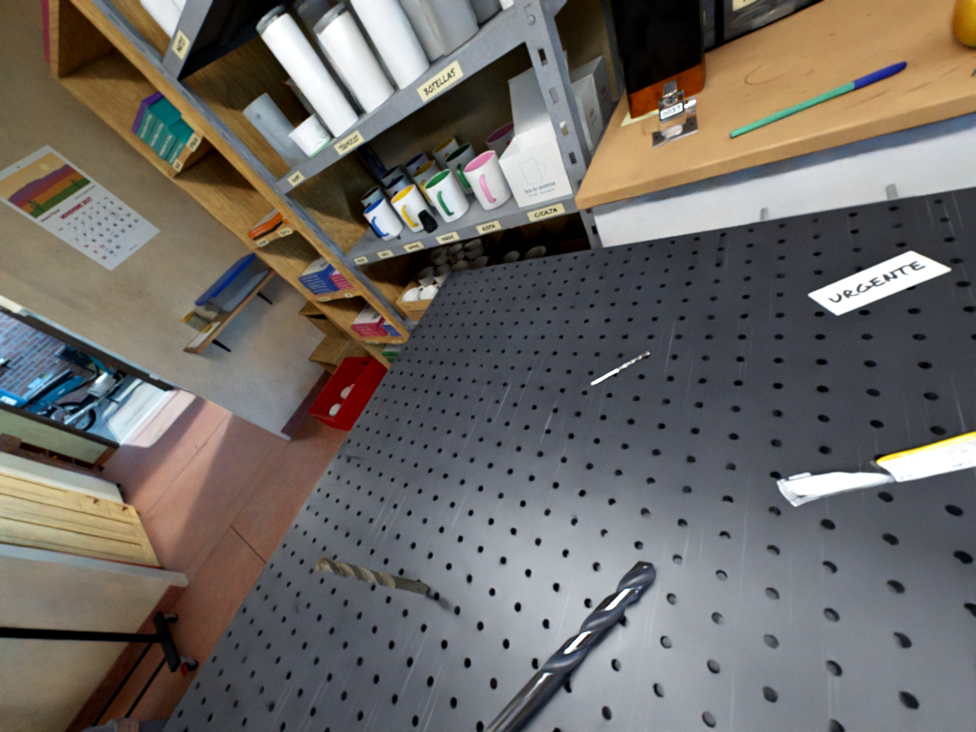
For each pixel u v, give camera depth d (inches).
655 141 19.85
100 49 39.37
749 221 18.46
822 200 16.42
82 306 60.99
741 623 8.00
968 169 13.69
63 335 151.07
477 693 9.71
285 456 86.42
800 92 16.21
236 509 83.20
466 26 22.27
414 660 11.05
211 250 75.10
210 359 76.02
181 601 72.79
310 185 44.91
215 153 49.95
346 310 67.62
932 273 10.22
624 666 8.55
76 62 38.29
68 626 61.80
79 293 60.63
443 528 13.60
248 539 73.97
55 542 69.31
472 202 35.32
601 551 10.26
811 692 6.96
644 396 12.48
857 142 14.31
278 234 47.39
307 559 15.94
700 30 18.79
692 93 20.82
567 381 14.59
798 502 8.74
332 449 78.22
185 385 72.86
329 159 32.37
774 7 22.16
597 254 18.62
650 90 21.45
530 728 8.73
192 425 133.46
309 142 32.65
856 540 7.87
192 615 68.46
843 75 15.43
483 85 36.62
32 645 58.70
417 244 37.46
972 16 11.79
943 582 6.96
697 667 7.93
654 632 8.64
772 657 7.48
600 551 10.27
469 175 29.69
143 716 59.34
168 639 61.70
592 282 17.49
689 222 19.77
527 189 27.39
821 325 10.94
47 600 59.72
